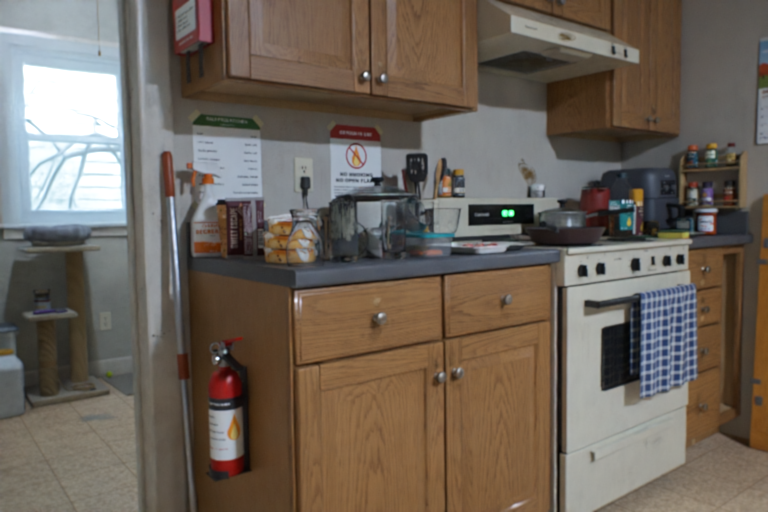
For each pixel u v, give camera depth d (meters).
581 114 2.649
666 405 2.244
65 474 2.491
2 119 3.584
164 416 1.771
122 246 4.036
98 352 3.973
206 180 1.754
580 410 1.917
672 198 2.802
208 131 1.832
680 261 2.255
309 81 1.669
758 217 2.679
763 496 2.210
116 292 4.026
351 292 1.415
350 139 2.144
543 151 2.791
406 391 1.531
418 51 1.900
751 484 2.307
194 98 1.796
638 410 2.127
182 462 1.806
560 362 1.901
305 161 2.033
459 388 1.643
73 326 3.707
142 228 1.732
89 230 3.613
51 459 2.647
